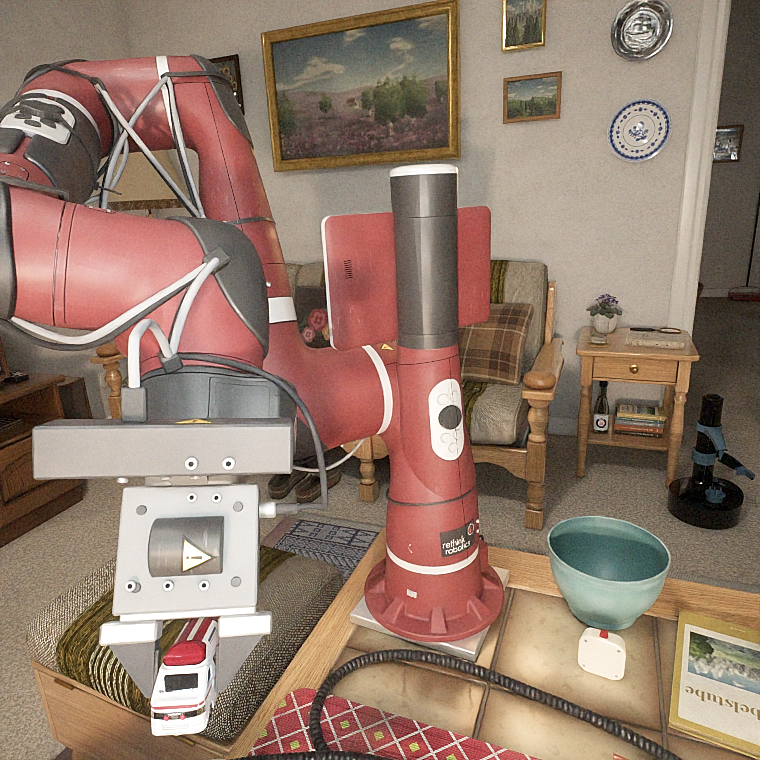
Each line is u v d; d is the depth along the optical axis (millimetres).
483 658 750
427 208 653
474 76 2469
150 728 995
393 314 721
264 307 411
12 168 392
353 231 666
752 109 5356
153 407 359
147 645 340
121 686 972
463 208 746
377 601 828
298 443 701
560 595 862
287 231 3032
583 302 2577
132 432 276
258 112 2893
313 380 702
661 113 2240
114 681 978
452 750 623
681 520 2016
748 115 5381
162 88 646
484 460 2029
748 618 795
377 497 2289
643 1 2158
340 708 681
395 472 783
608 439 2320
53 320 371
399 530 777
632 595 729
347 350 756
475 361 2231
